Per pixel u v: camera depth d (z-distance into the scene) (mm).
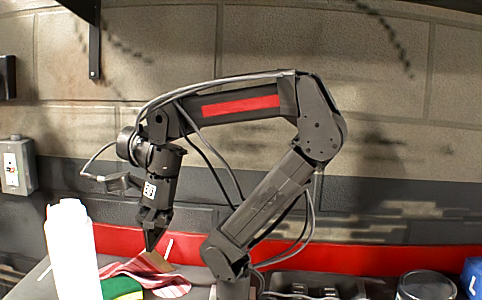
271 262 671
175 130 613
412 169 749
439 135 726
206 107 594
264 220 604
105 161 802
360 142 746
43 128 797
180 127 601
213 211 809
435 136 728
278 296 718
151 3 710
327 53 708
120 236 828
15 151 756
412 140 735
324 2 684
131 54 740
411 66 698
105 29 730
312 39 704
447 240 782
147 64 742
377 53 699
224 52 725
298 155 560
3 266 915
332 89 725
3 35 749
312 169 559
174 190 674
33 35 744
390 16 678
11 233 881
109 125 781
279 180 579
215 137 768
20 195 848
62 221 516
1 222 876
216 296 682
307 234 804
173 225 826
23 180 772
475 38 668
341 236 799
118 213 831
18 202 854
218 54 726
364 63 706
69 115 784
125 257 842
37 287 685
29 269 905
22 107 789
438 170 745
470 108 706
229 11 704
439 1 594
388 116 727
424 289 658
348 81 718
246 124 756
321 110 518
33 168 805
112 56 744
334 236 801
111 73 753
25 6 728
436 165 742
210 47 724
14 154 757
